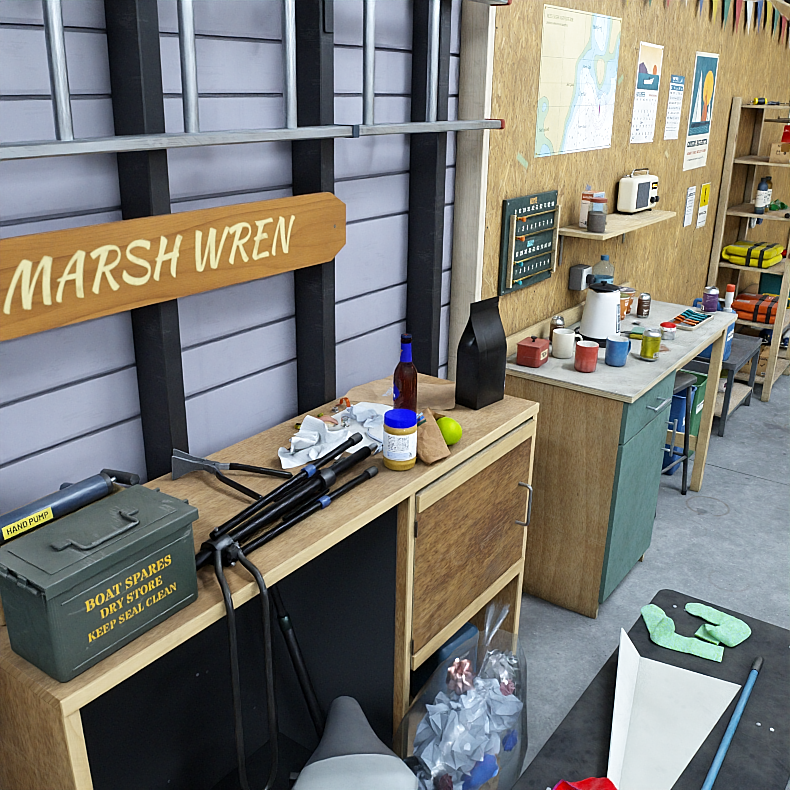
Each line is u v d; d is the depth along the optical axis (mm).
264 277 2042
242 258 1804
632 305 3737
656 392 2886
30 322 1421
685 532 3557
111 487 1451
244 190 1940
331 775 1286
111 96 1595
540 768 1890
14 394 1554
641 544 3186
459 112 2575
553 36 2773
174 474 1751
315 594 2052
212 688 2043
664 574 3244
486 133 2558
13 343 1529
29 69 1433
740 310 5132
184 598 1318
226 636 2044
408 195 2464
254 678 2176
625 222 3316
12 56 1402
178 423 1782
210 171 1825
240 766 1453
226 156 1853
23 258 1383
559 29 2797
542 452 2898
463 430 2037
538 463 2921
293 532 1560
